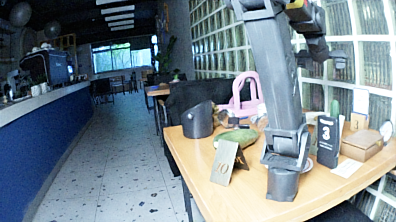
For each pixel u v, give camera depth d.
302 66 0.638
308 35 0.515
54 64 2.531
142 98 7.724
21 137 1.533
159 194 1.865
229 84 1.457
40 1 3.728
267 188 0.421
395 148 0.496
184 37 3.510
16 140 1.430
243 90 1.508
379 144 0.466
